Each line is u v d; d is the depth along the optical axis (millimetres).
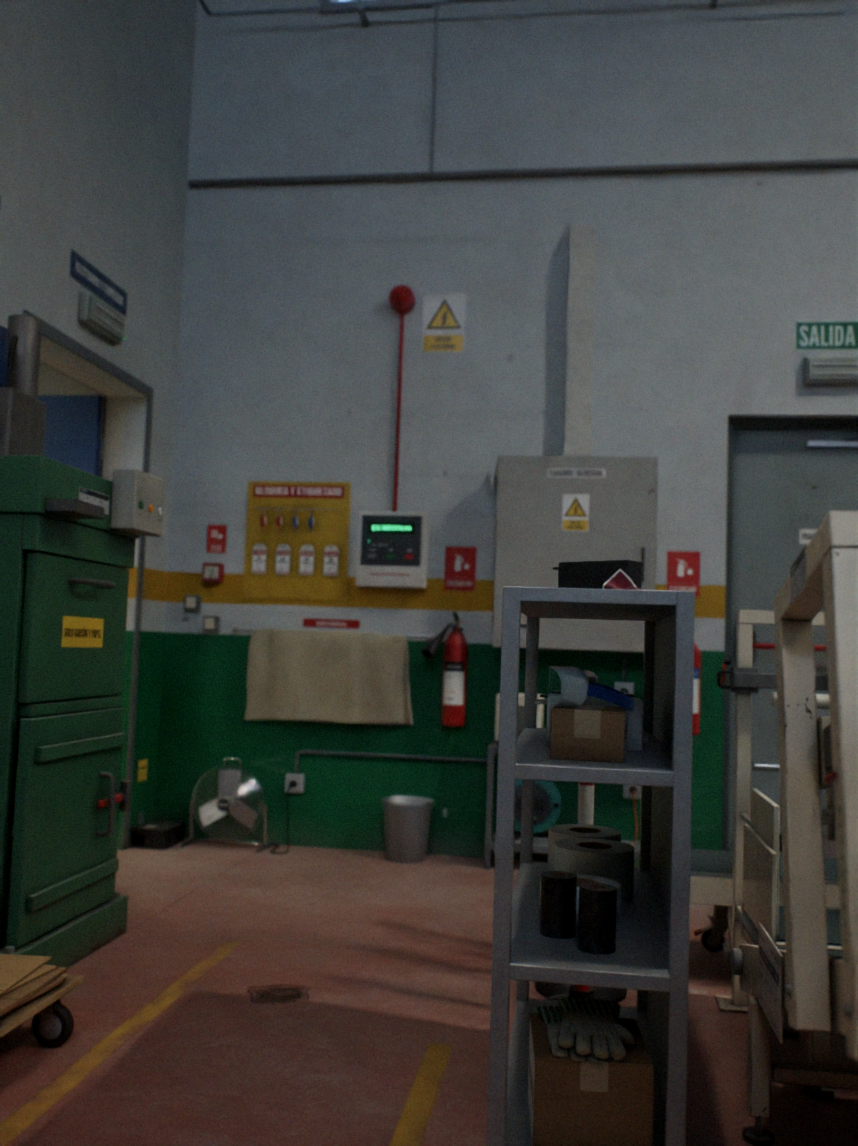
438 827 4862
